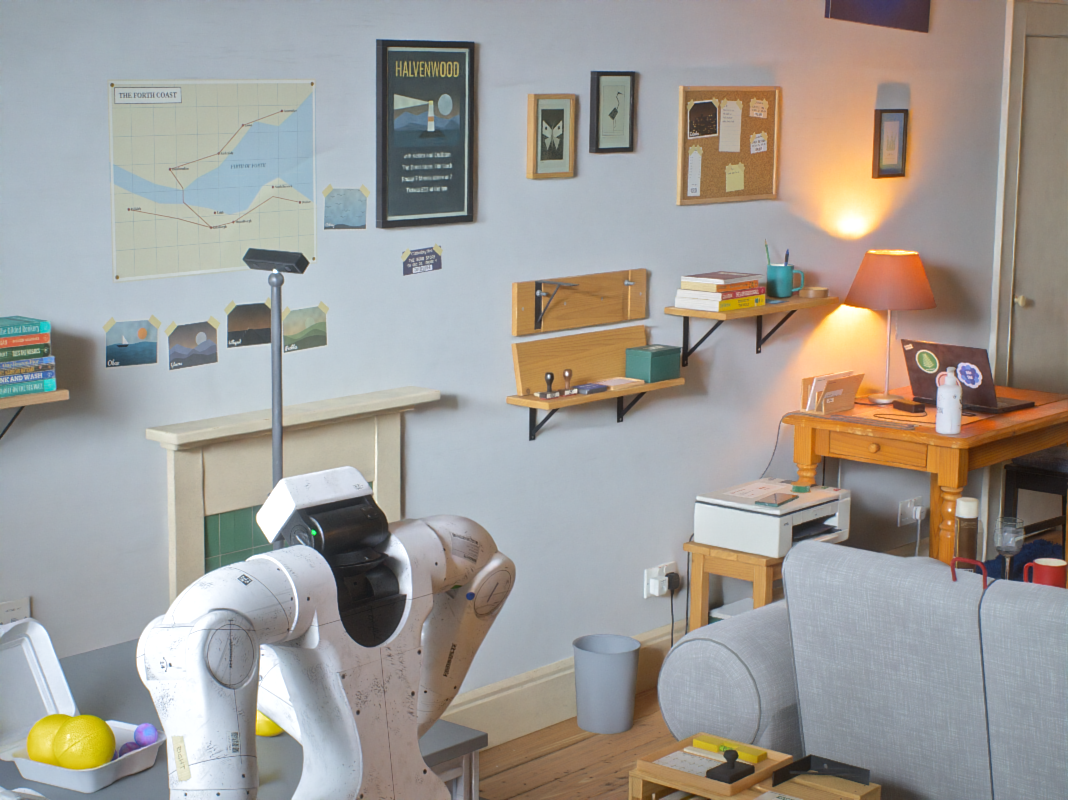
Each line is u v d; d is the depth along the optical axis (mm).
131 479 4421
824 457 6578
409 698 2382
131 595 4460
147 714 3311
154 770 3051
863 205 6618
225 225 4541
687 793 3897
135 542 4451
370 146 4861
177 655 2143
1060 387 7906
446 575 2444
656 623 6001
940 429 6007
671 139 5777
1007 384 7509
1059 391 7904
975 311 7292
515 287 5308
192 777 2115
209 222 4504
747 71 6026
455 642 2516
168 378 4468
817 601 3939
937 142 6940
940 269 7060
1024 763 3758
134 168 4327
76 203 4224
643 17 5613
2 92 4054
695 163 5863
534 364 5382
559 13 5337
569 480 5602
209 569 4610
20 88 4085
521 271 5342
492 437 5331
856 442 6223
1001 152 7276
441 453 5185
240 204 4567
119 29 4256
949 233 7079
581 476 5641
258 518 2365
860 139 6556
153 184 4371
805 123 6298
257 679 2182
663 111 5733
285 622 2239
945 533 6038
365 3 4793
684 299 5811
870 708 3952
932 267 7015
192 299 4494
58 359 4235
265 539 4732
